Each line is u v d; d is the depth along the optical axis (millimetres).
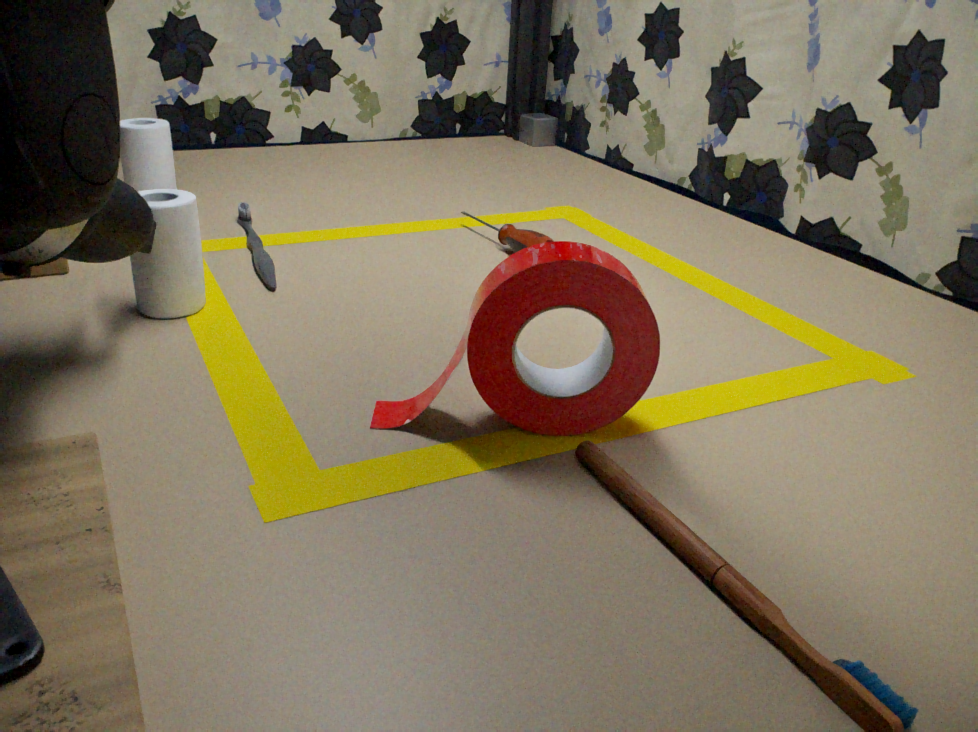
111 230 449
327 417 446
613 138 1034
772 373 520
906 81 687
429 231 752
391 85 1086
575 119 1115
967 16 621
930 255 673
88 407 443
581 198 882
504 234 701
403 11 1057
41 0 327
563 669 295
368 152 1033
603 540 362
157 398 455
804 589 340
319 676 287
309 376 487
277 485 387
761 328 585
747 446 440
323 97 1056
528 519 373
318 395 467
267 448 415
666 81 944
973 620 328
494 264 680
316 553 346
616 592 333
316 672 289
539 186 920
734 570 333
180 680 283
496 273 420
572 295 405
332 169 945
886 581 347
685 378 509
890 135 710
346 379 486
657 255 721
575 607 324
